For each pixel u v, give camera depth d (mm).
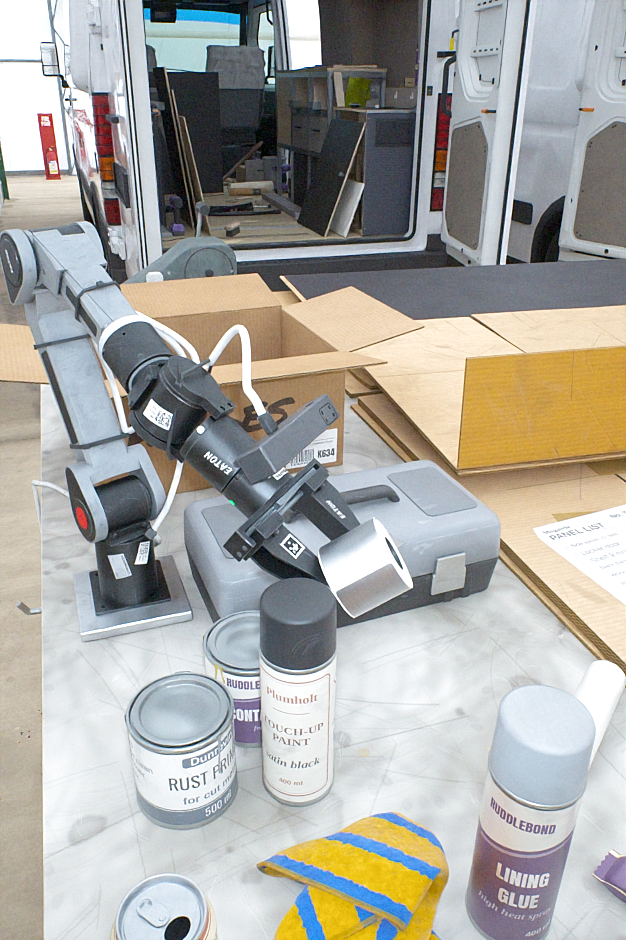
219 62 6905
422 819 661
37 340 849
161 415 679
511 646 866
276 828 653
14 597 2387
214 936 469
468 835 647
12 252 773
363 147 4405
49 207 9776
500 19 3450
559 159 4729
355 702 786
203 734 620
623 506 1106
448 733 749
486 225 3614
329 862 594
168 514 1126
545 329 1726
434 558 892
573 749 472
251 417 1172
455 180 3998
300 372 1011
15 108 12491
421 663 840
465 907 590
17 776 1771
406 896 562
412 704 784
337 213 4713
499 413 1074
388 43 5071
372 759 720
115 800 677
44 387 1590
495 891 542
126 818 661
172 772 619
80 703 783
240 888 604
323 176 4736
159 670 827
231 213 5248
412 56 4773
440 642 871
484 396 1058
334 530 719
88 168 5363
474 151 3697
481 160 3612
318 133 5046
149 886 489
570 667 835
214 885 606
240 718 715
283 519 663
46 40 12209
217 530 876
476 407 1062
